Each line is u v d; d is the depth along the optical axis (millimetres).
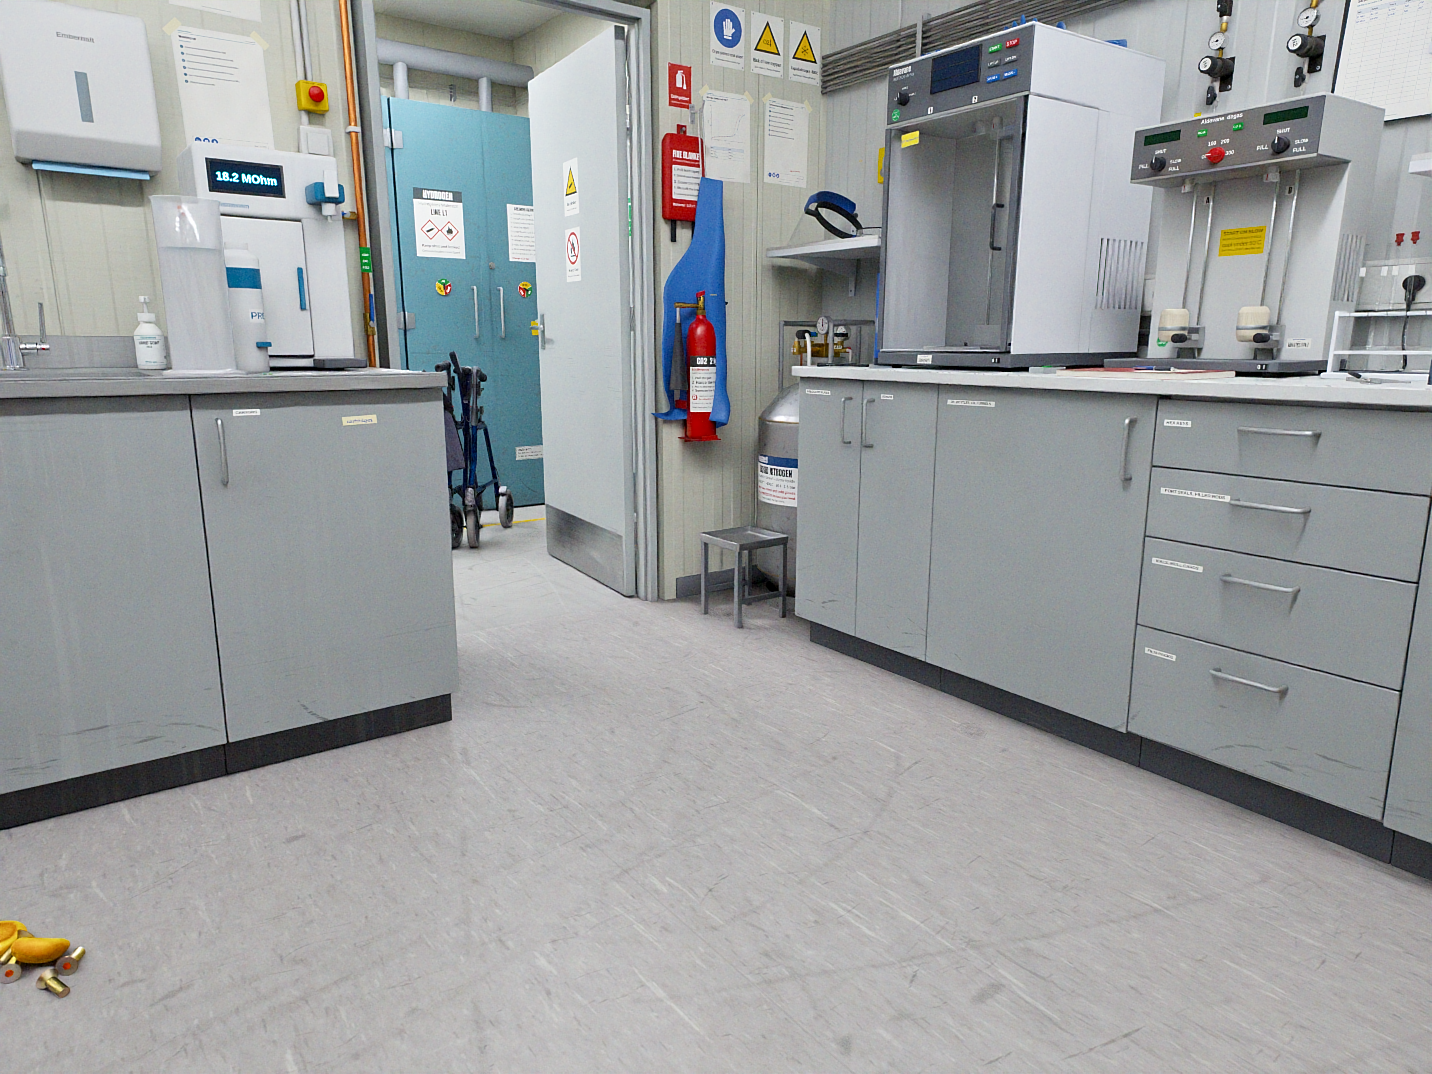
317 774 2210
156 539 1989
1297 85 2349
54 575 1899
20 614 1878
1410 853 1825
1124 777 2202
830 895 1733
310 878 1792
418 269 5040
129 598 1979
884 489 2711
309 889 1757
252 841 1923
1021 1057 1354
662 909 1690
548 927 1640
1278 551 1878
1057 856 1868
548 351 4135
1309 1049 1380
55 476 1873
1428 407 1674
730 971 1528
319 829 1966
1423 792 1735
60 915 1690
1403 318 2287
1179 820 2011
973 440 2438
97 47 2277
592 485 3859
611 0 3229
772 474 3420
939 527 2563
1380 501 1731
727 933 1624
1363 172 2094
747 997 1469
